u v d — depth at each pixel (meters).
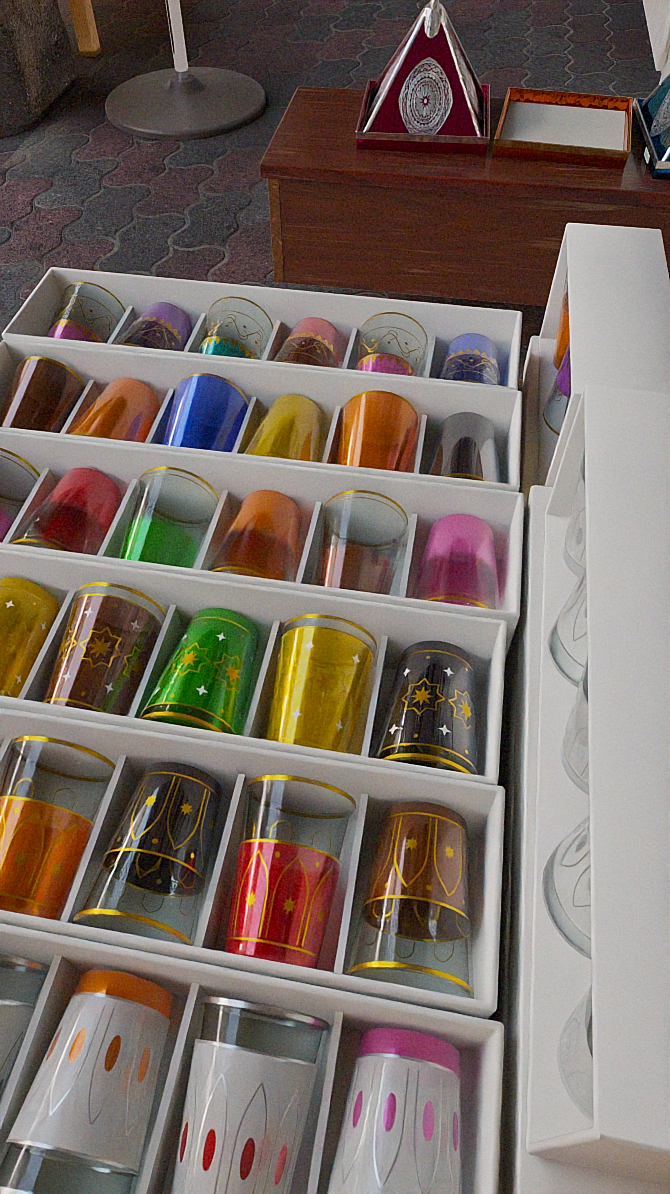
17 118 1.858
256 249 1.547
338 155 1.129
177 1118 0.295
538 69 2.081
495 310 0.529
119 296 0.575
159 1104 0.303
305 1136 0.296
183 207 1.654
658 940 0.207
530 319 1.392
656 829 0.225
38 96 1.892
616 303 0.434
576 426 0.365
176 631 0.419
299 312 0.558
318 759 0.331
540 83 2.024
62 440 0.455
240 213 1.639
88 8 2.092
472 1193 0.271
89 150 1.821
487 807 0.336
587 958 0.281
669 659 0.260
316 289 1.458
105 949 0.286
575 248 0.470
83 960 0.307
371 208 1.143
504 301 1.220
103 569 0.398
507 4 2.389
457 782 0.324
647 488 0.308
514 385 0.480
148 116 1.868
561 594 0.380
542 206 1.097
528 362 0.549
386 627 0.392
